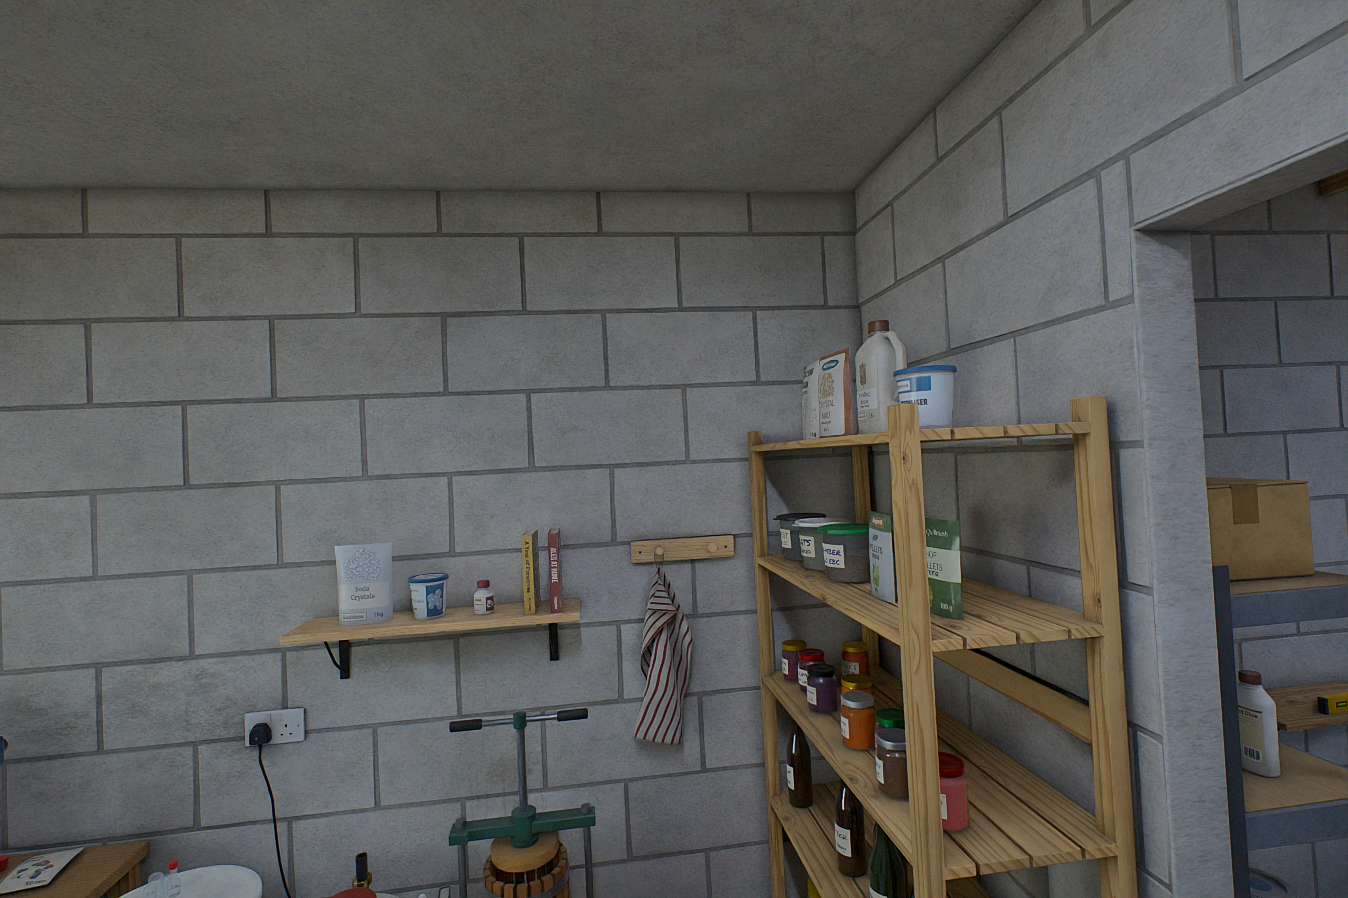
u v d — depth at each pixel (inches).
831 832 63.68
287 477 67.55
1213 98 33.15
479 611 65.00
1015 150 48.00
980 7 45.04
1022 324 48.11
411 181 67.80
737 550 73.63
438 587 64.43
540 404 71.18
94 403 65.41
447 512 69.58
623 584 71.81
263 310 67.71
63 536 64.67
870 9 44.69
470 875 68.83
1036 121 45.71
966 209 54.33
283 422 67.65
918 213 61.97
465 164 64.59
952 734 54.63
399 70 48.92
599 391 72.08
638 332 72.82
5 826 63.40
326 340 68.44
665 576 70.25
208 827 65.77
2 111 51.71
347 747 67.58
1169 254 38.67
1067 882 46.11
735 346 74.24
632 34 46.09
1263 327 83.51
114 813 64.56
